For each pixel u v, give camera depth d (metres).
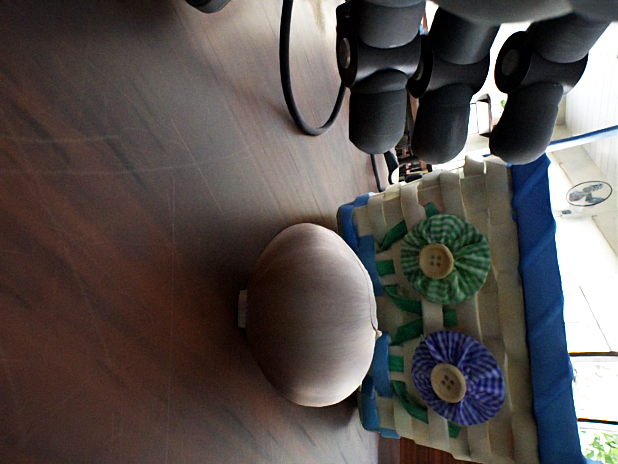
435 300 0.205
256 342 0.116
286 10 0.172
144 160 0.101
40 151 0.075
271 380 0.119
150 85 0.107
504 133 0.082
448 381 0.193
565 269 4.219
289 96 0.191
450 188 0.208
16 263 0.068
